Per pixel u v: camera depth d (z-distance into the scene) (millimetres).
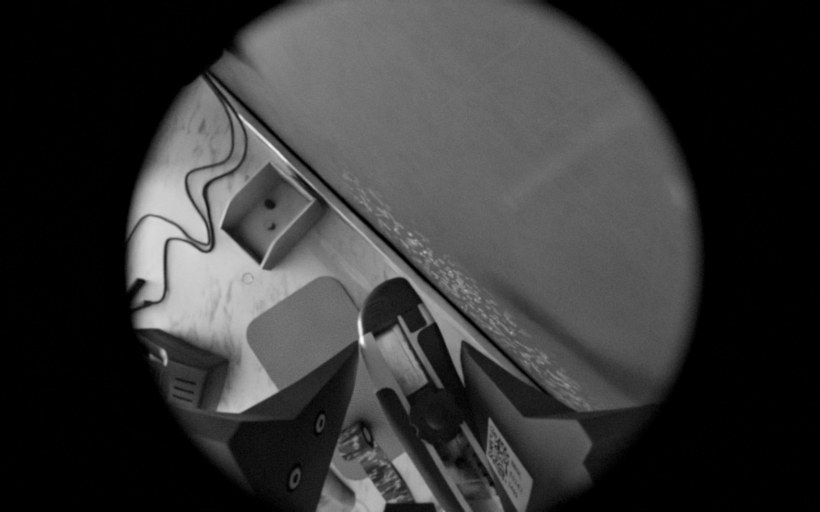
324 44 80
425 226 154
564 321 113
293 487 58
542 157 56
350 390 103
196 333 280
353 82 88
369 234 281
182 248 290
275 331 291
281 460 55
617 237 57
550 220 71
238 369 283
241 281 297
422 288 282
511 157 64
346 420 289
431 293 282
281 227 308
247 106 283
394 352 124
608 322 86
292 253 310
